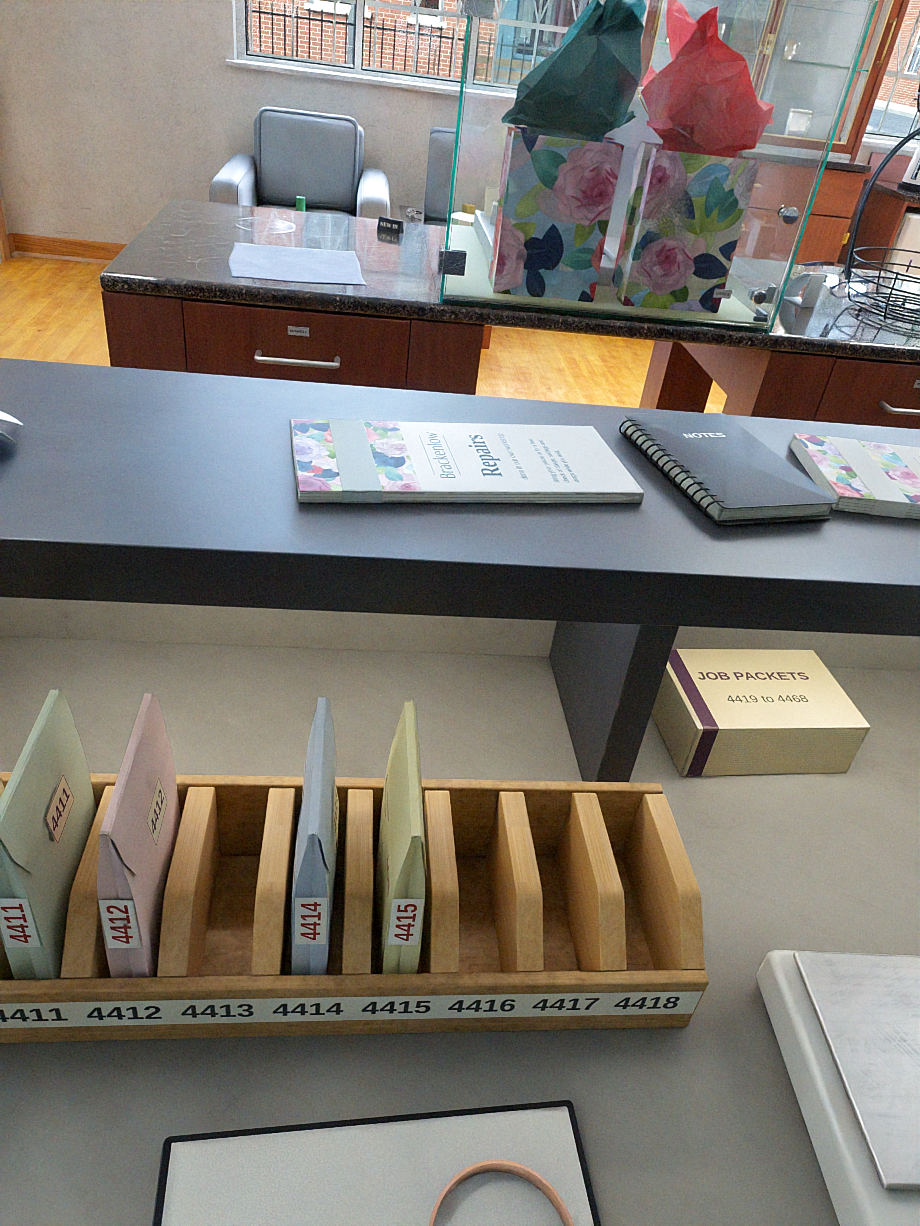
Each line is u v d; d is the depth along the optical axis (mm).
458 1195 396
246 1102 433
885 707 757
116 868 394
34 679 664
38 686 658
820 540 522
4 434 490
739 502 523
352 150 4066
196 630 713
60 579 441
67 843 448
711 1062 477
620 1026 485
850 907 575
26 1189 393
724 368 1680
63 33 3963
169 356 1411
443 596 467
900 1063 444
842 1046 448
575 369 4007
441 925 458
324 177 4086
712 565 483
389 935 438
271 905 448
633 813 552
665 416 626
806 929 557
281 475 511
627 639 552
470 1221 388
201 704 662
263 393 609
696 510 536
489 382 3740
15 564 433
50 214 4389
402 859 409
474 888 543
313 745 450
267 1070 447
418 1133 416
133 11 3937
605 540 492
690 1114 453
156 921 452
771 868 594
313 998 442
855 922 566
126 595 449
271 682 692
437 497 503
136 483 484
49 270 4312
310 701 679
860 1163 410
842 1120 426
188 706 659
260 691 682
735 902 567
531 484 522
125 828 395
